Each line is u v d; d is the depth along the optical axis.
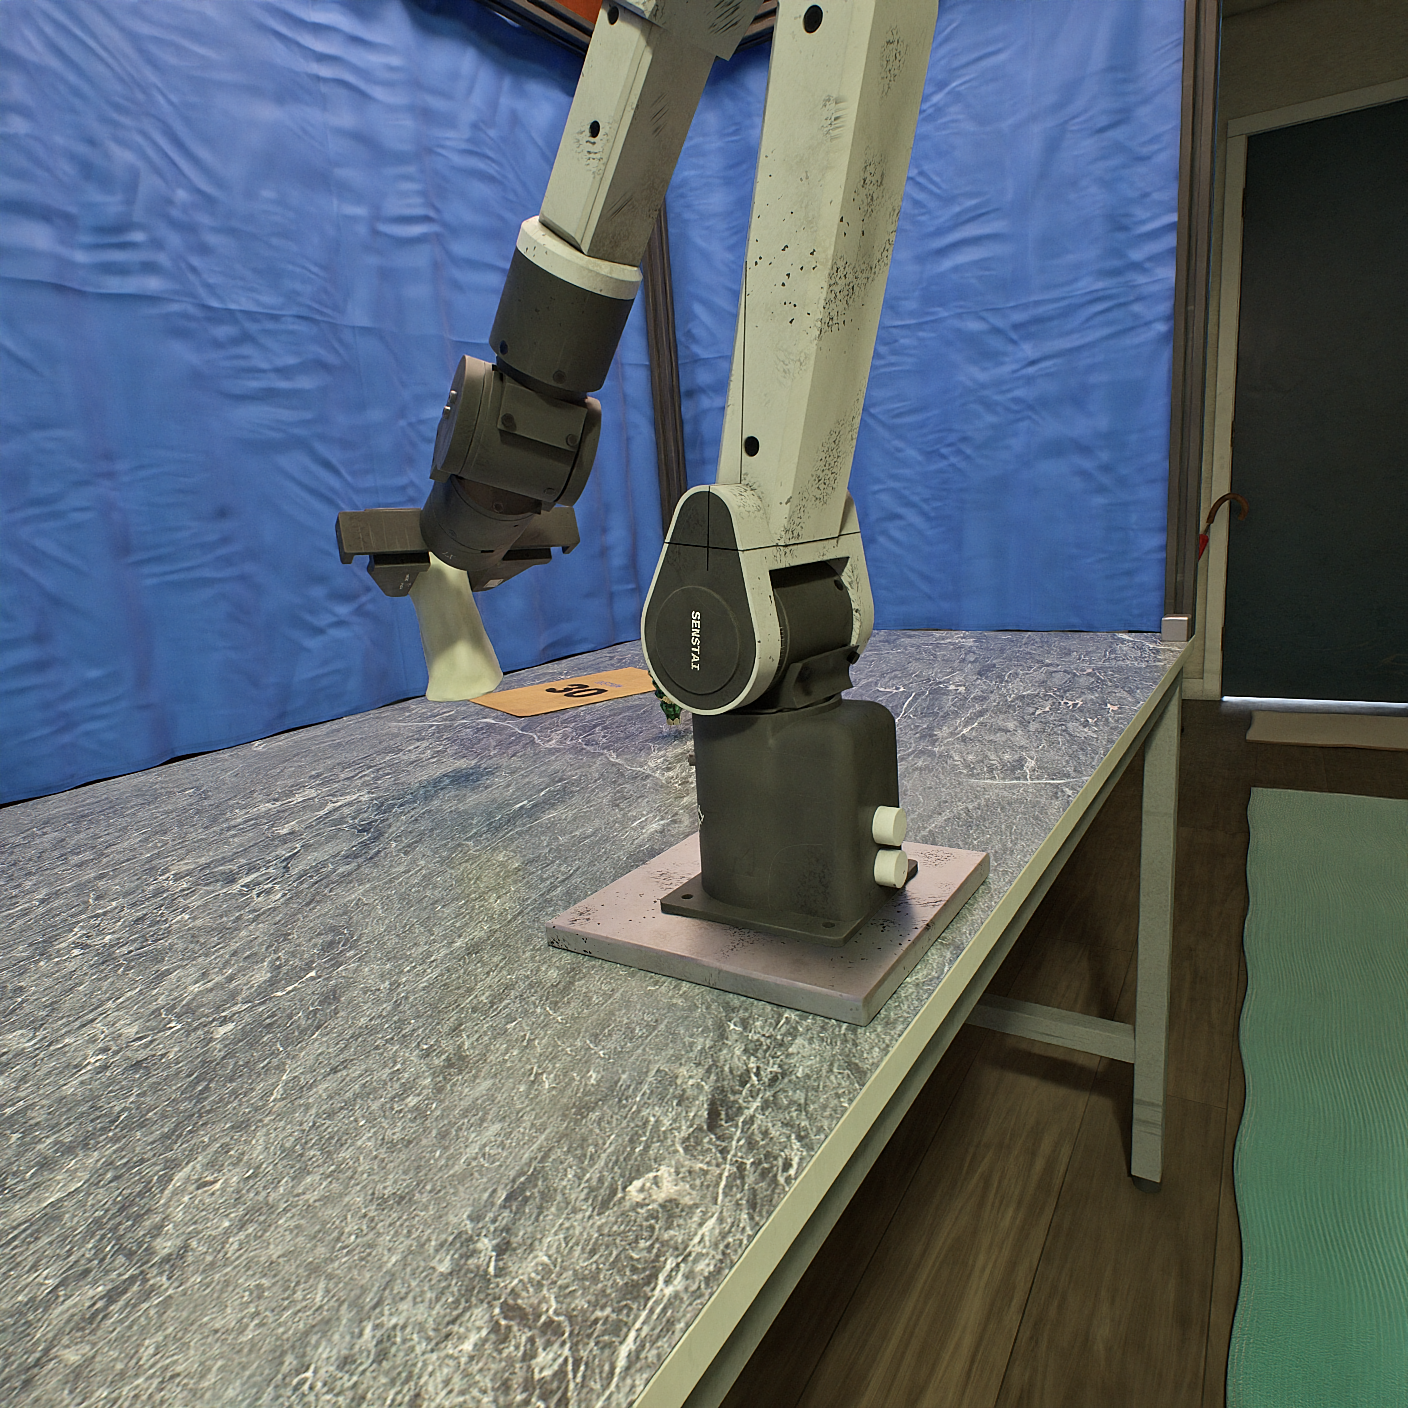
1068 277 1.089
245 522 0.880
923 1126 1.376
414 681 1.056
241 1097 0.322
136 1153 0.297
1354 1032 1.511
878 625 1.294
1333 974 1.683
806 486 0.367
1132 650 1.009
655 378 1.366
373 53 0.968
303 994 0.391
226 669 0.862
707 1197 0.260
